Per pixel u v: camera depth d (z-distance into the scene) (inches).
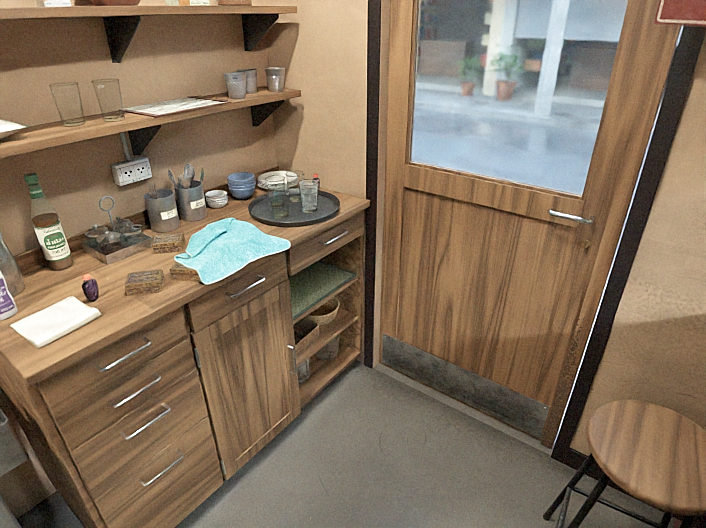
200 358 52.82
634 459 40.24
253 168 78.55
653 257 50.59
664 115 44.41
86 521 53.58
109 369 43.43
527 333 66.98
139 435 48.68
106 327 42.62
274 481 67.05
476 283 69.05
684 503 36.25
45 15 40.80
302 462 69.98
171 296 47.36
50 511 62.32
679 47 41.53
